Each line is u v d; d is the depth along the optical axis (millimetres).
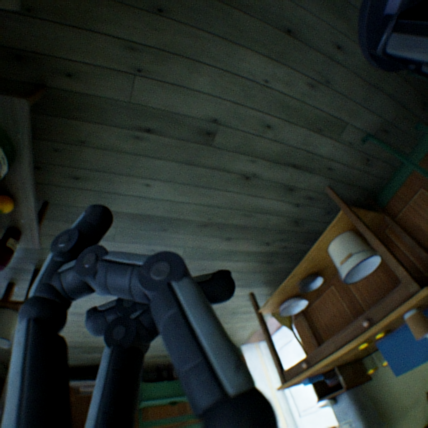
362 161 1362
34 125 849
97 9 666
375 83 1040
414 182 1365
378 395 1359
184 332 64
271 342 1722
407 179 1410
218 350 60
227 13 756
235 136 1090
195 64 853
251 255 1706
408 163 1024
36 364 66
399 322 1017
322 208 1556
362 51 919
